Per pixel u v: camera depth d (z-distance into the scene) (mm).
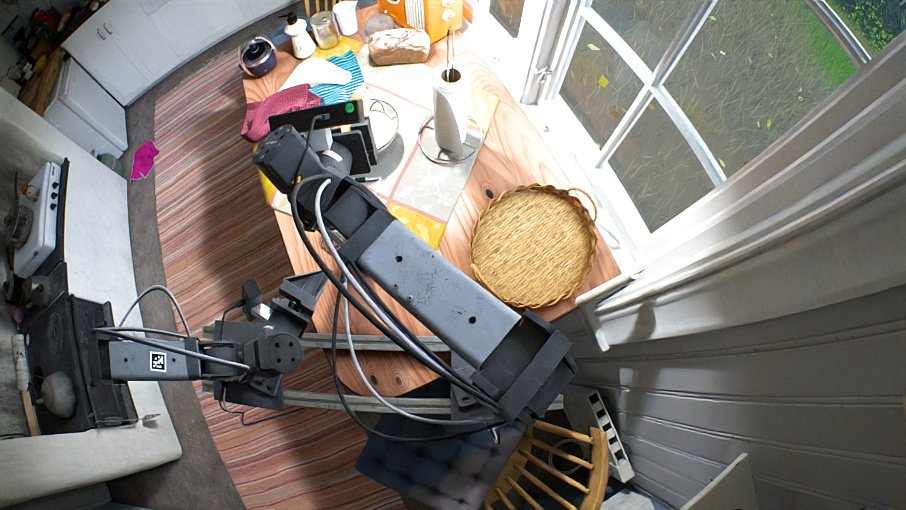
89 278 1180
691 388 578
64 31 1048
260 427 1432
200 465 1371
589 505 655
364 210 380
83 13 1036
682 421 642
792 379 316
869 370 184
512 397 296
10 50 854
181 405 1441
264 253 1618
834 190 199
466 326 330
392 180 885
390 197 875
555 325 1257
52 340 908
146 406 1281
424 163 896
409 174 889
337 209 380
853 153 199
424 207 869
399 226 370
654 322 615
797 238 260
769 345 355
